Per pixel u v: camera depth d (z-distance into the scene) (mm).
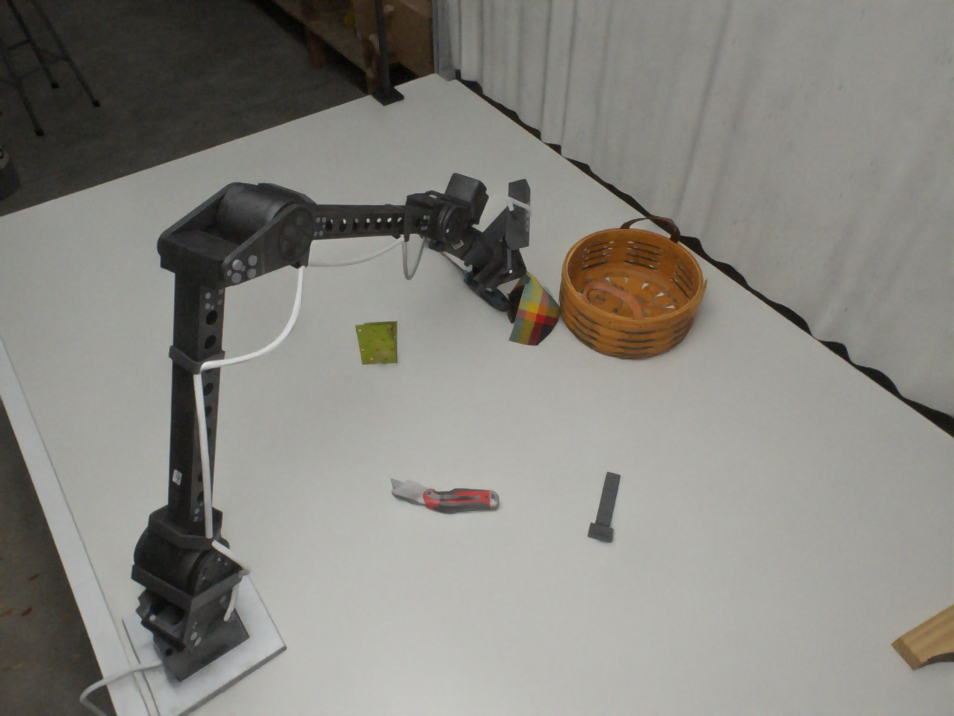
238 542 1035
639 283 1398
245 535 1042
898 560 1028
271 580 998
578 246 1313
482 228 1507
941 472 1125
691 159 1392
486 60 1792
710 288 1393
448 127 1760
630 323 1192
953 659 930
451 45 1907
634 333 1209
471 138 1730
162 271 1409
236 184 749
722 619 969
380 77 3142
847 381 1243
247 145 1699
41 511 1945
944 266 1085
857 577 1010
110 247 1454
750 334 1314
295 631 953
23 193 2860
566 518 1065
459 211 1104
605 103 1513
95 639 948
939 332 1124
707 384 1236
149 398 1204
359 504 1077
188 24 3837
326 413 1187
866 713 895
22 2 3972
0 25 3791
